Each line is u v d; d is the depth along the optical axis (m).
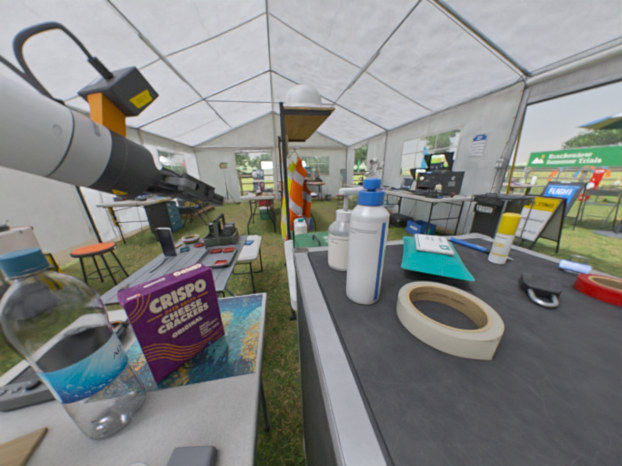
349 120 5.288
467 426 0.136
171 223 3.878
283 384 1.054
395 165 4.746
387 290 0.291
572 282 0.302
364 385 0.163
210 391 0.389
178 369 0.433
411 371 0.173
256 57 3.583
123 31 2.114
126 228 3.602
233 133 6.959
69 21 1.808
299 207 1.255
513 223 0.337
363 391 0.161
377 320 0.233
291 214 1.273
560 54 1.878
